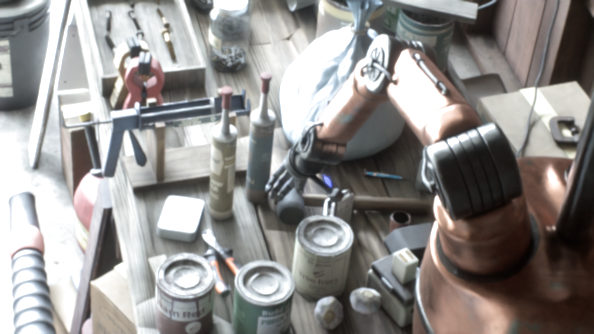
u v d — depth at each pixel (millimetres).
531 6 4094
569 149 3153
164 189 2732
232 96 2728
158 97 2839
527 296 1871
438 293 1982
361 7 2777
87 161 3609
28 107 4011
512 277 1895
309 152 2308
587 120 1809
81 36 3105
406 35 3004
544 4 4000
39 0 3787
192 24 3172
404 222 2702
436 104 1888
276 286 2390
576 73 3807
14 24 3763
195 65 3038
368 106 2183
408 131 2936
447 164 1775
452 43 4437
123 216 2663
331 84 2760
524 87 4210
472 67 4345
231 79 3025
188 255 2424
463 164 1772
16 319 3133
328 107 2271
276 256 2613
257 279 2399
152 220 2661
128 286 2561
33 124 3954
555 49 3741
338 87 2753
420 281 2080
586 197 1874
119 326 2661
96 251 2830
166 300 2365
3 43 3808
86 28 3088
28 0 3802
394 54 2039
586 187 1862
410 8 2981
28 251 3275
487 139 1784
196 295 2351
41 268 3250
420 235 2636
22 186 3750
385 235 2683
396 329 2495
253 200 2716
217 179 2606
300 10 3252
